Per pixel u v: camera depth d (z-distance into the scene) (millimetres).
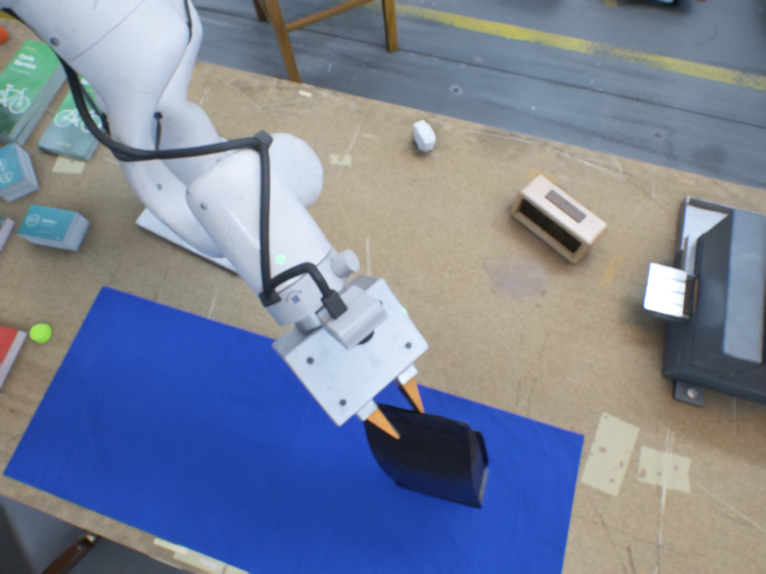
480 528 645
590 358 719
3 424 721
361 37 2120
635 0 2132
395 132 875
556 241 773
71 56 328
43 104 923
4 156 849
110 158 882
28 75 922
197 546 652
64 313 779
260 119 898
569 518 645
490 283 766
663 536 633
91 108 906
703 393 686
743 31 2046
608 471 664
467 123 875
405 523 651
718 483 652
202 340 753
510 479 664
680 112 1914
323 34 2136
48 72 922
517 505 653
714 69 1980
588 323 737
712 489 650
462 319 748
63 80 951
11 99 903
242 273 385
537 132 1908
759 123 1881
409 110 891
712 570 617
